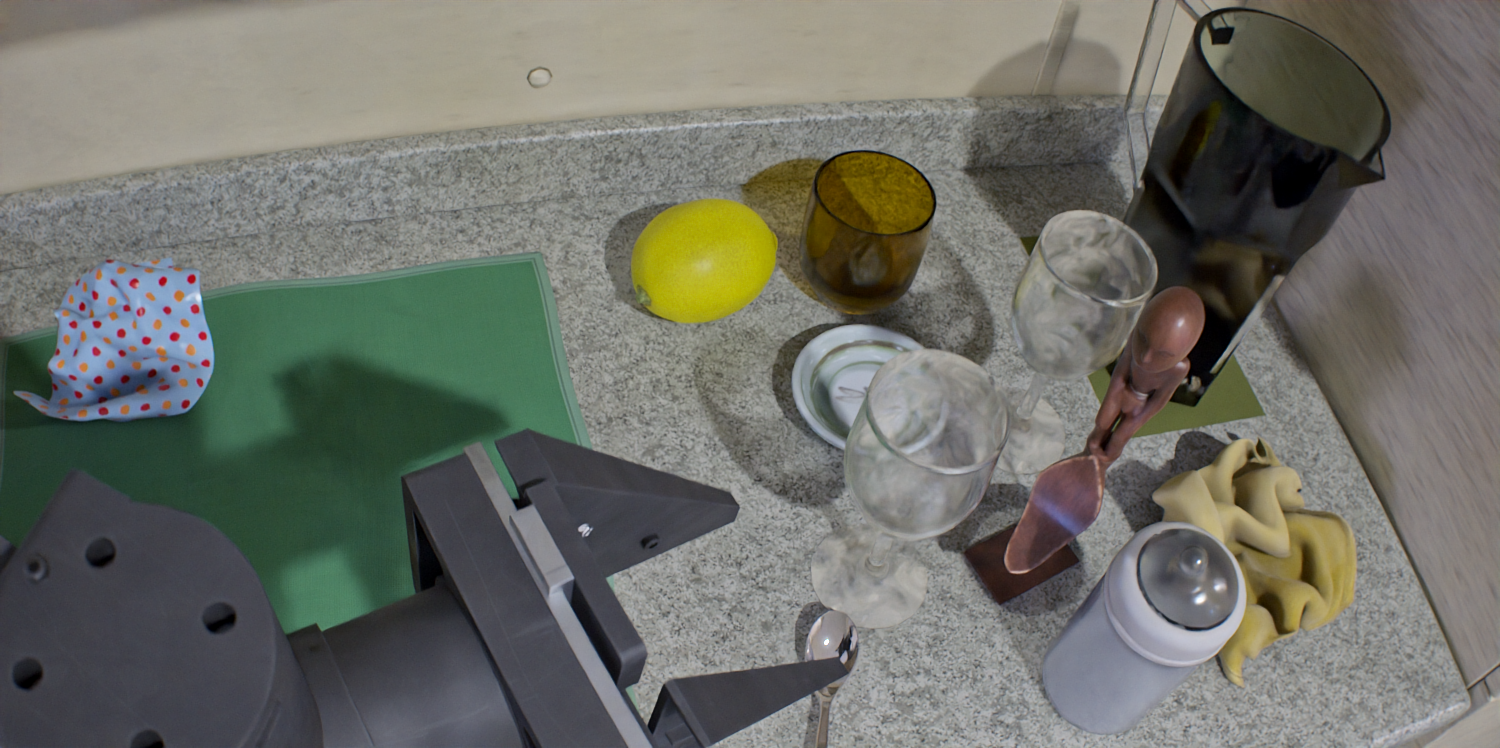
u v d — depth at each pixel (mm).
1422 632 634
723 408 692
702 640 599
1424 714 597
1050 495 580
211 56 642
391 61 683
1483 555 603
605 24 699
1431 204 625
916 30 754
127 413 608
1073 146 848
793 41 742
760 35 732
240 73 658
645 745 259
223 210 716
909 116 790
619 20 699
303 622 577
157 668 183
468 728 263
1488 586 598
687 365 710
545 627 272
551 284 739
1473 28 559
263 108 684
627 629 271
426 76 699
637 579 618
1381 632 632
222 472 627
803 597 620
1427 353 646
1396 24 626
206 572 195
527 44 698
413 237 753
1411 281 654
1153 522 670
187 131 681
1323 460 712
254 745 184
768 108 774
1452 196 605
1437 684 611
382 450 648
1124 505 676
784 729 572
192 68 645
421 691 260
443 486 289
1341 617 637
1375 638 629
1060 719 587
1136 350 471
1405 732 591
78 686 177
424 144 723
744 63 749
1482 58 557
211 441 638
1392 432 686
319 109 697
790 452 678
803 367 691
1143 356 465
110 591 189
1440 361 634
